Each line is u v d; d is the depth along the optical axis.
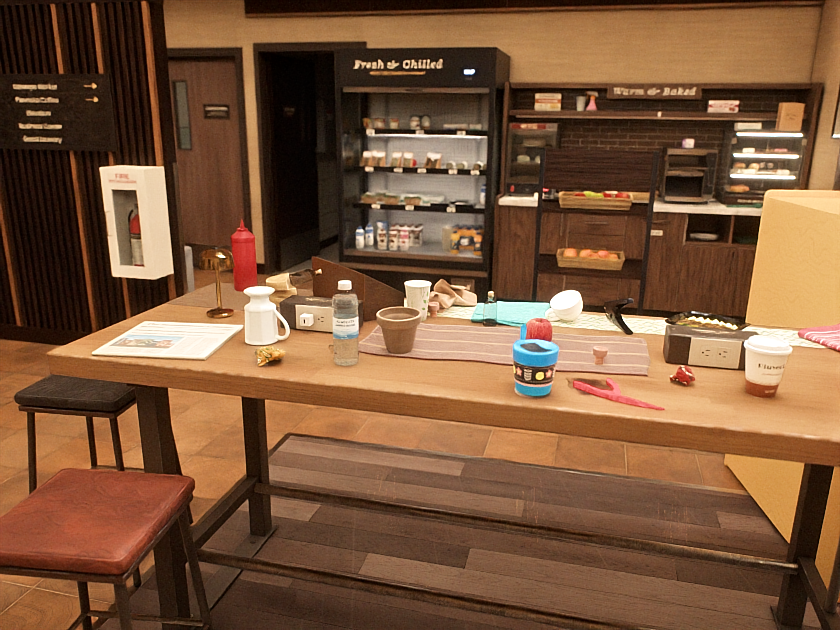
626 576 2.353
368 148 6.042
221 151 6.591
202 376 1.626
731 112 5.183
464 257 5.427
